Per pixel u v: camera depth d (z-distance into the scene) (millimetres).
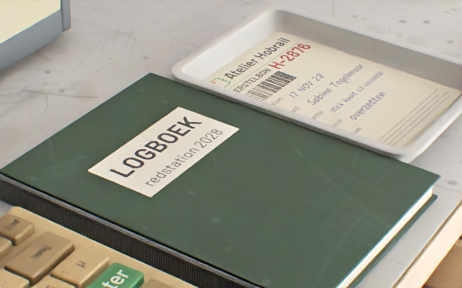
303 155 693
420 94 781
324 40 840
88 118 723
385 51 818
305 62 815
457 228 691
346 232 629
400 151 693
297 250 614
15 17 785
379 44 819
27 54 807
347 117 753
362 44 826
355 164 686
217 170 677
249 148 698
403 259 637
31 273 577
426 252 647
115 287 573
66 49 834
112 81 796
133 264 597
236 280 592
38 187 657
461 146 737
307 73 802
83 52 831
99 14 884
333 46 836
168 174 672
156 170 675
